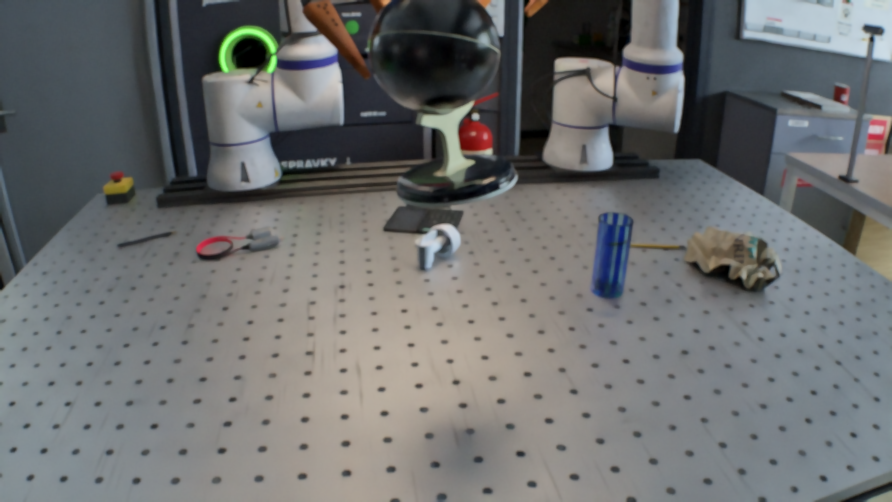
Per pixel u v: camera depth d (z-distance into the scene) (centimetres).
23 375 76.6
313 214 135.7
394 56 59.0
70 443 64.6
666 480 60.7
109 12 192.7
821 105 215.9
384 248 118.3
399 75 59.9
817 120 214.8
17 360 80.1
